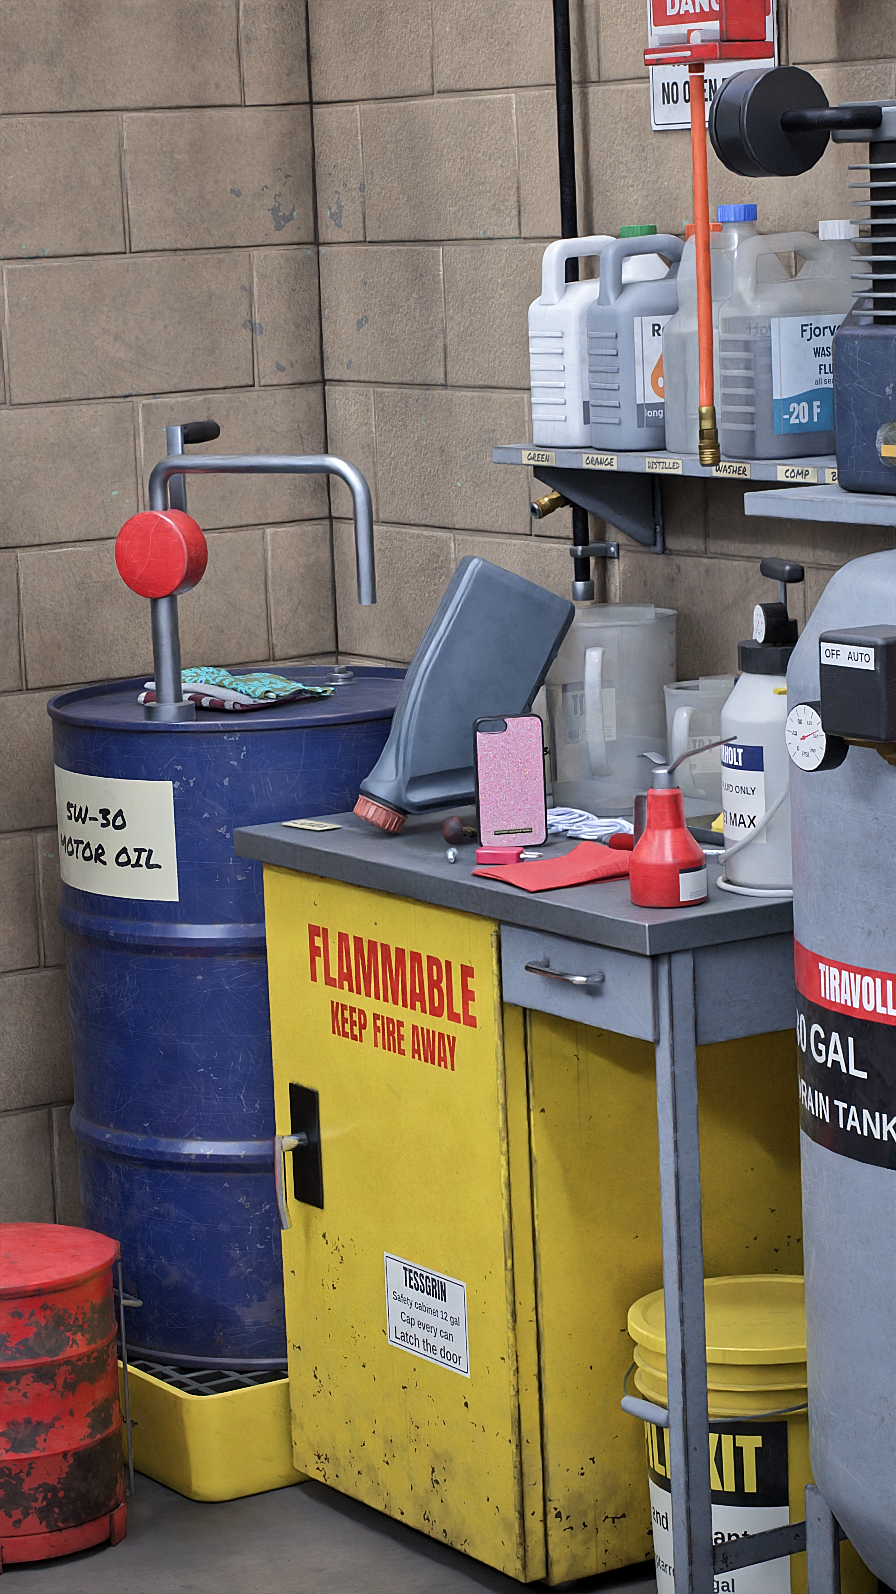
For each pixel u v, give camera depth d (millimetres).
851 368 4108
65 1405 4945
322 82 5727
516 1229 4662
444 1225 4783
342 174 5710
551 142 5248
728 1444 4532
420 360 5591
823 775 3918
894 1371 3934
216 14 5662
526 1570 4724
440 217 5501
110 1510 5025
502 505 5455
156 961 5213
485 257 5417
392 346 5650
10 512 5570
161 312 5666
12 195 5519
